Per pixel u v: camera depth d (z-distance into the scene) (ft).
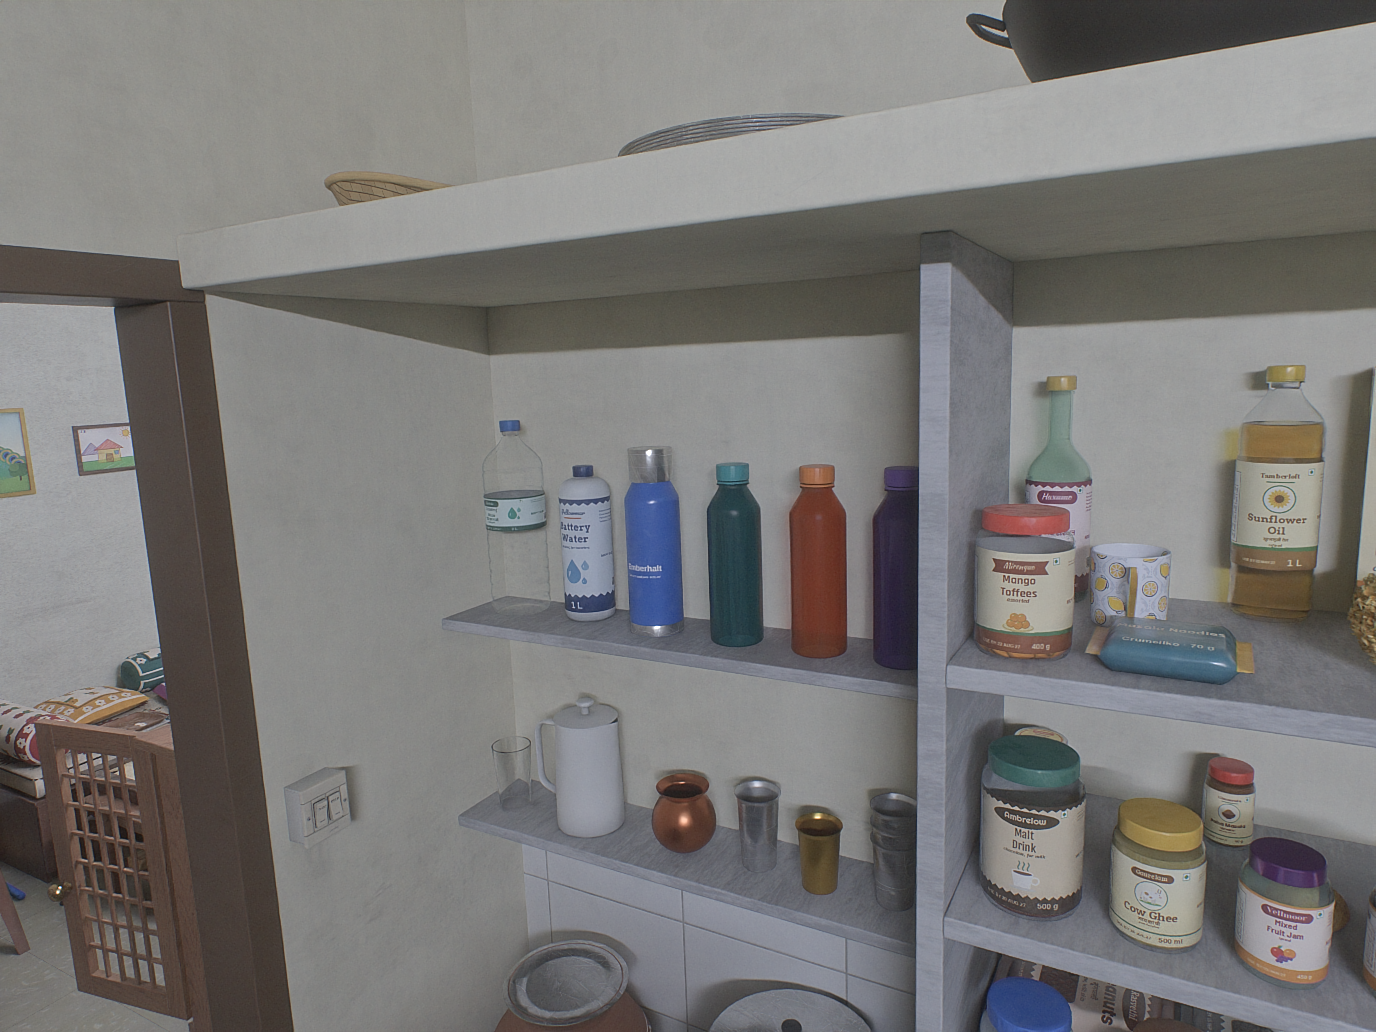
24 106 3.076
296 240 3.207
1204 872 2.826
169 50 3.499
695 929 5.087
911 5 3.765
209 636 3.757
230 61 3.721
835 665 3.941
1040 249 3.314
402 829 4.768
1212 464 3.493
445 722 5.015
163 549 3.820
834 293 4.126
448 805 5.067
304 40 4.023
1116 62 2.357
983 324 3.221
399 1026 4.817
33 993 9.615
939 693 2.976
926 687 2.995
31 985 9.746
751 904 4.225
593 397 4.879
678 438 4.657
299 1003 4.244
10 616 13.383
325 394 4.210
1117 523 3.694
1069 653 3.003
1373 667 2.769
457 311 4.946
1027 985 3.289
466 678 5.148
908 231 2.724
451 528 4.984
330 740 4.330
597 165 2.548
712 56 4.233
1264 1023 2.636
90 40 3.249
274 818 4.076
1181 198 2.313
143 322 3.630
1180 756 3.717
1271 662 2.846
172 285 3.543
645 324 4.645
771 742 4.674
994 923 3.039
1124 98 1.893
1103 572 3.232
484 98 4.917
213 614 3.760
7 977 9.895
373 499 4.491
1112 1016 3.643
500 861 5.491
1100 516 3.721
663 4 4.312
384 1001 4.714
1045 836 2.968
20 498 13.425
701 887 4.354
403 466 4.655
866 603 4.291
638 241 2.724
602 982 4.886
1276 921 2.648
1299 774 3.516
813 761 4.570
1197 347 3.455
